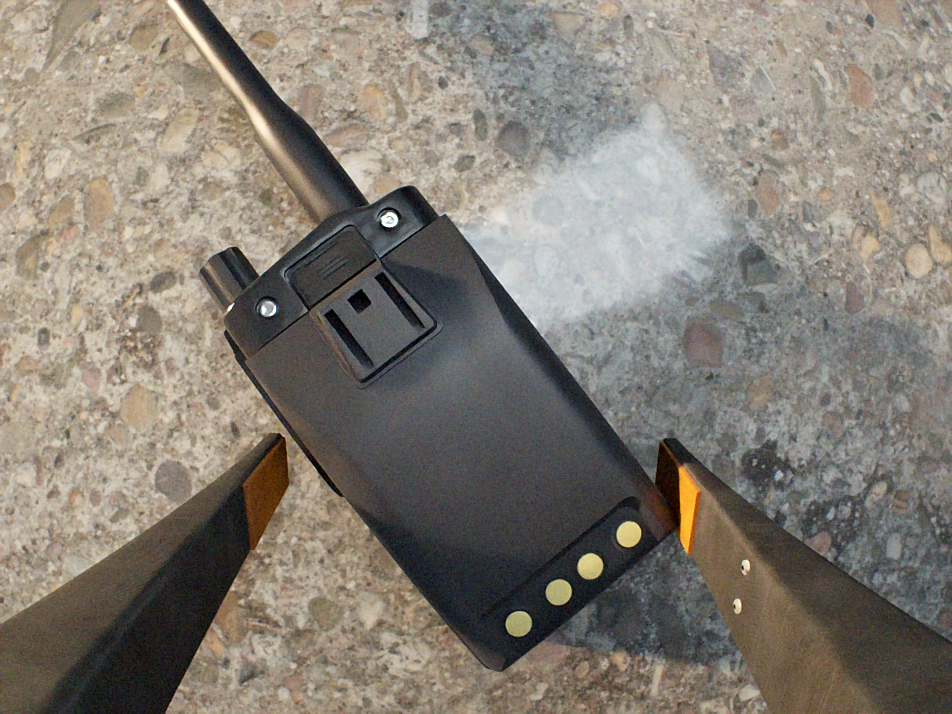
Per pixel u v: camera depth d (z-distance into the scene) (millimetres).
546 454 146
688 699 181
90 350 175
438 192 190
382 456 143
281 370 146
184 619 105
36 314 175
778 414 193
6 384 172
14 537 167
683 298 193
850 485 193
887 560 192
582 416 148
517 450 146
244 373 179
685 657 182
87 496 171
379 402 144
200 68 187
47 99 181
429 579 142
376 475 142
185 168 183
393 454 143
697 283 194
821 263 199
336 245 154
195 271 181
